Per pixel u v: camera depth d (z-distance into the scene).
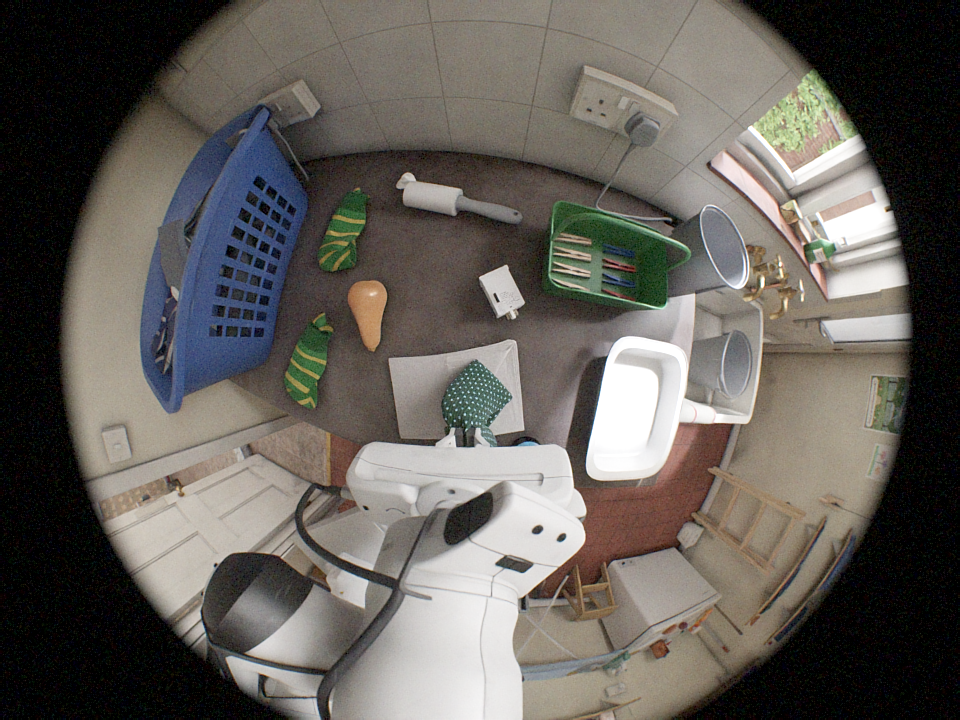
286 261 0.400
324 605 0.063
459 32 0.134
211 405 0.421
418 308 0.410
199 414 0.364
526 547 0.084
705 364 0.616
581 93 0.194
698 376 0.664
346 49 0.132
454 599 0.064
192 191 0.195
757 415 1.059
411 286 0.411
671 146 0.239
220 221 0.185
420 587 0.067
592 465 0.352
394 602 0.053
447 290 0.411
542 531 0.084
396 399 0.398
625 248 0.408
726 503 1.039
